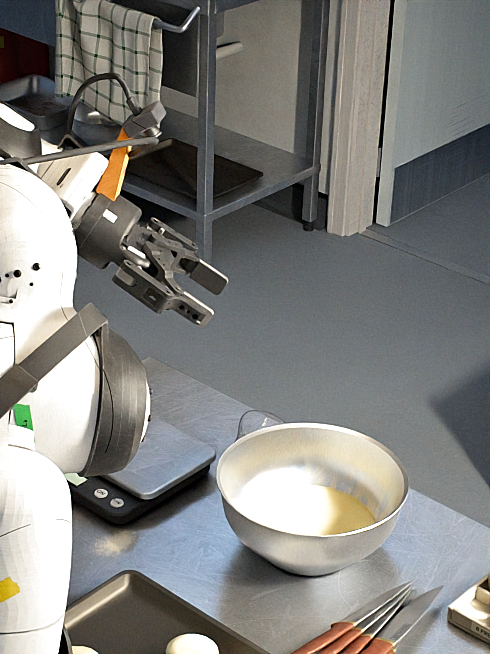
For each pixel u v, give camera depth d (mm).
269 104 4741
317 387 3919
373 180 4706
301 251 4613
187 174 4529
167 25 3971
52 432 1048
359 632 1701
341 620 1766
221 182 4485
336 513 1892
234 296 4344
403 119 4613
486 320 4265
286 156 4679
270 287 4399
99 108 4259
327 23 4410
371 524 1874
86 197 1482
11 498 978
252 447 1912
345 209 4664
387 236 4724
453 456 3658
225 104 4874
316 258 4574
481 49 4822
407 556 1876
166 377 2232
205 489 1987
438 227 4794
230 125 4893
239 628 1748
